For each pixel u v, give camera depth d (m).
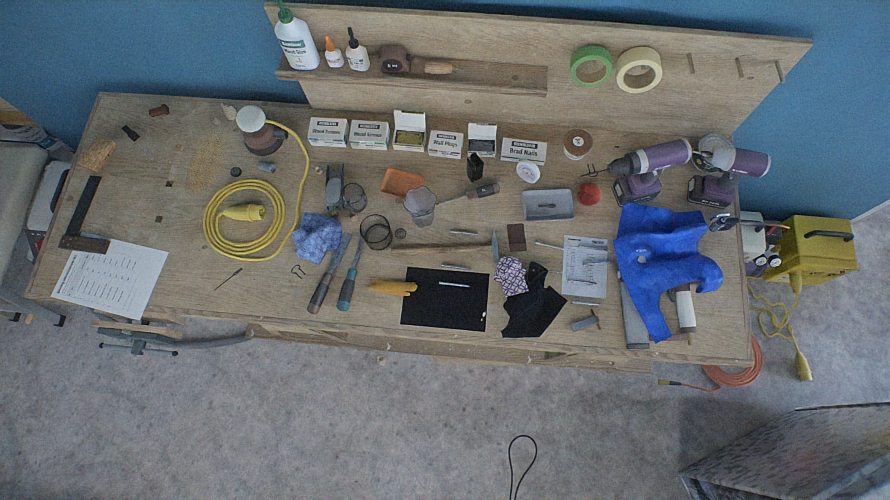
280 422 2.159
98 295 1.463
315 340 2.016
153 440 2.141
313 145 1.613
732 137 1.719
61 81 1.767
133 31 1.485
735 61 1.253
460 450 2.113
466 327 1.419
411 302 1.444
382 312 1.436
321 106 1.641
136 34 1.497
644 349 1.391
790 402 2.150
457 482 2.073
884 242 2.378
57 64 1.672
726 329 1.405
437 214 1.531
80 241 1.502
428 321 1.426
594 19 1.288
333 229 1.498
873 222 2.413
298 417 2.165
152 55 1.587
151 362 2.249
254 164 1.596
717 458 1.949
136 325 1.434
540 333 1.399
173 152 1.616
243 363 2.243
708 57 1.264
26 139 2.482
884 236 2.388
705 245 1.486
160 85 1.742
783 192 2.047
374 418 2.160
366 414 2.165
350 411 2.170
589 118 1.566
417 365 2.229
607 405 2.162
